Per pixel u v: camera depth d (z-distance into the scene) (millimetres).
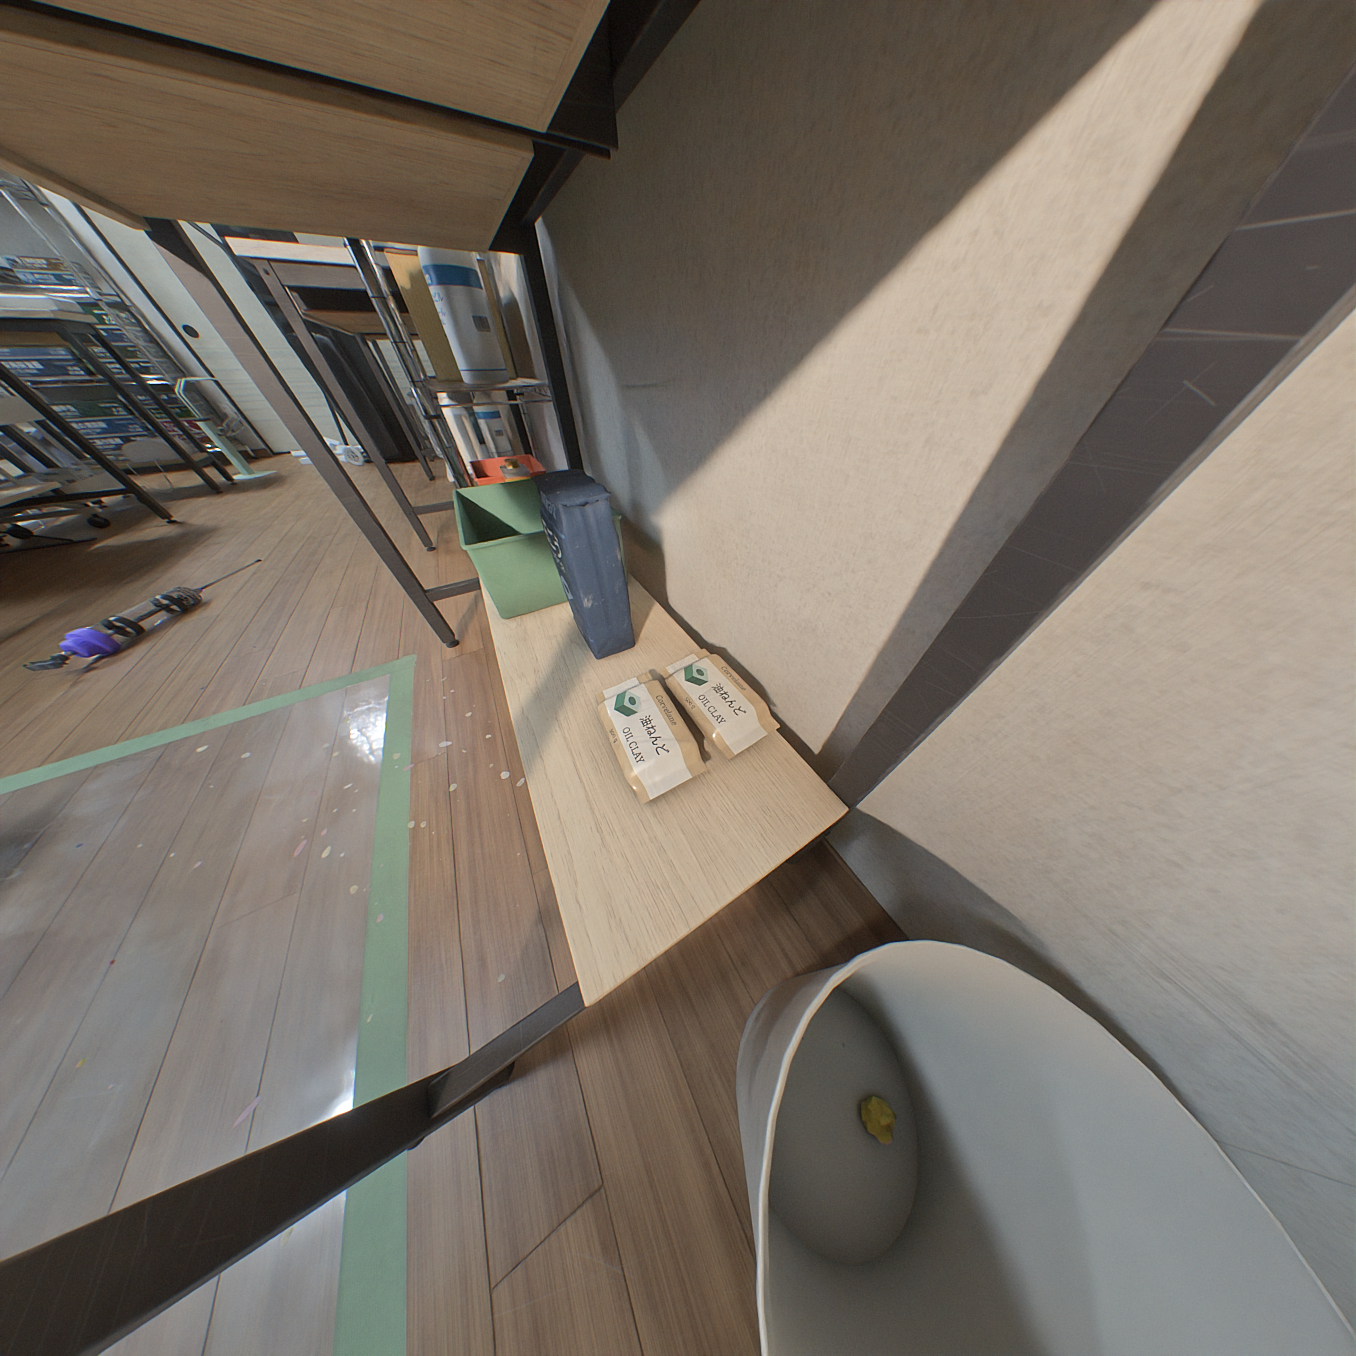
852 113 152
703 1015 355
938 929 315
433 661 765
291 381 2282
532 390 929
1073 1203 183
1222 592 117
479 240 394
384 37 144
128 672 725
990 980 195
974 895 264
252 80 169
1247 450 103
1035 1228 197
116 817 491
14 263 1493
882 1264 245
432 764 572
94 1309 88
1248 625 114
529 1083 317
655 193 275
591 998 199
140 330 1820
